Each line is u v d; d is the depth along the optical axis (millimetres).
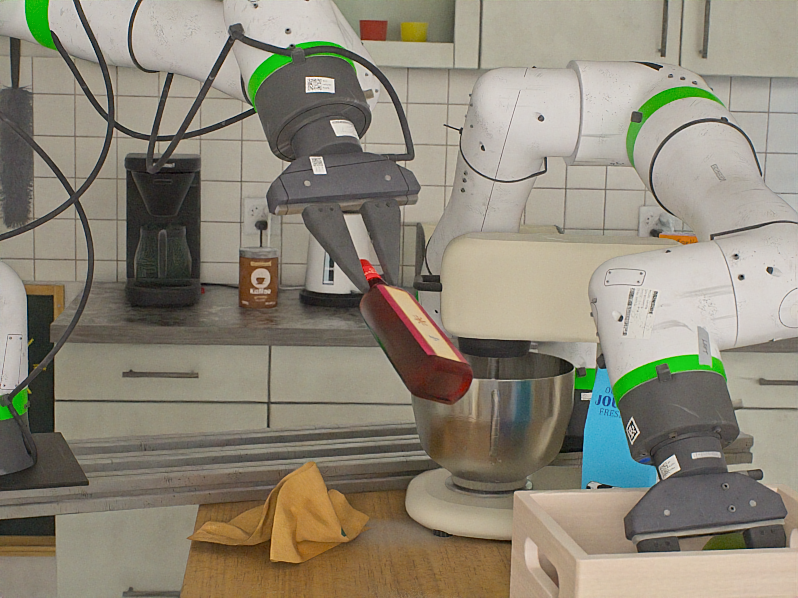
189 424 3227
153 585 3276
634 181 3791
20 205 3601
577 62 1778
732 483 1352
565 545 1260
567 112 1751
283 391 3230
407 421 2204
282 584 1627
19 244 3711
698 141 1623
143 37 1644
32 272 3723
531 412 1790
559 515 1416
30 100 3581
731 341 1414
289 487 1712
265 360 3217
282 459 2024
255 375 3220
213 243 3743
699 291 1390
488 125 1756
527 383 1782
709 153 1602
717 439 1362
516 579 1406
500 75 1756
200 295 3453
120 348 3191
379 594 1604
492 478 1835
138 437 2069
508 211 1889
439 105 3728
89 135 3682
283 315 3323
